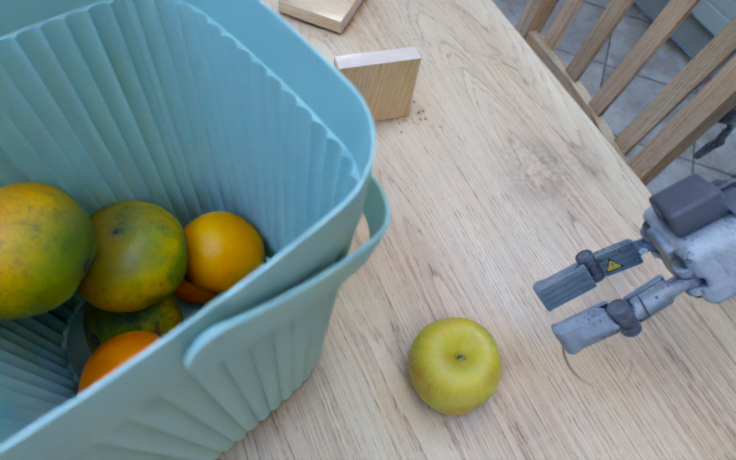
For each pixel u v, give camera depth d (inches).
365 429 16.52
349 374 17.37
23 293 10.47
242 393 10.91
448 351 15.66
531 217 21.33
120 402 6.18
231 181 15.68
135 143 13.90
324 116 9.38
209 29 10.80
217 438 12.38
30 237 10.38
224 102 12.56
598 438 17.02
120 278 12.79
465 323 15.95
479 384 14.99
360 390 17.14
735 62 24.51
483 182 22.05
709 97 25.98
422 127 23.35
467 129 23.53
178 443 10.07
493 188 21.93
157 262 13.13
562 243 20.81
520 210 21.47
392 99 22.27
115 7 10.90
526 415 17.19
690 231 13.45
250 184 14.81
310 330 11.39
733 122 36.37
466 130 23.49
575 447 16.81
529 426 17.02
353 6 26.21
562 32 36.06
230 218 15.52
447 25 27.18
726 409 17.90
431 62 25.61
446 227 20.72
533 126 23.99
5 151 11.38
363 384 17.24
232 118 12.97
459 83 25.02
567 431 17.04
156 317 14.98
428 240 20.33
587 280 15.98
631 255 15.60
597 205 21.96
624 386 18.00
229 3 9.83
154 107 13.37
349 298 18.78
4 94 10.68
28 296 10.58
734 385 18.37
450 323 15.94
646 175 30.57
